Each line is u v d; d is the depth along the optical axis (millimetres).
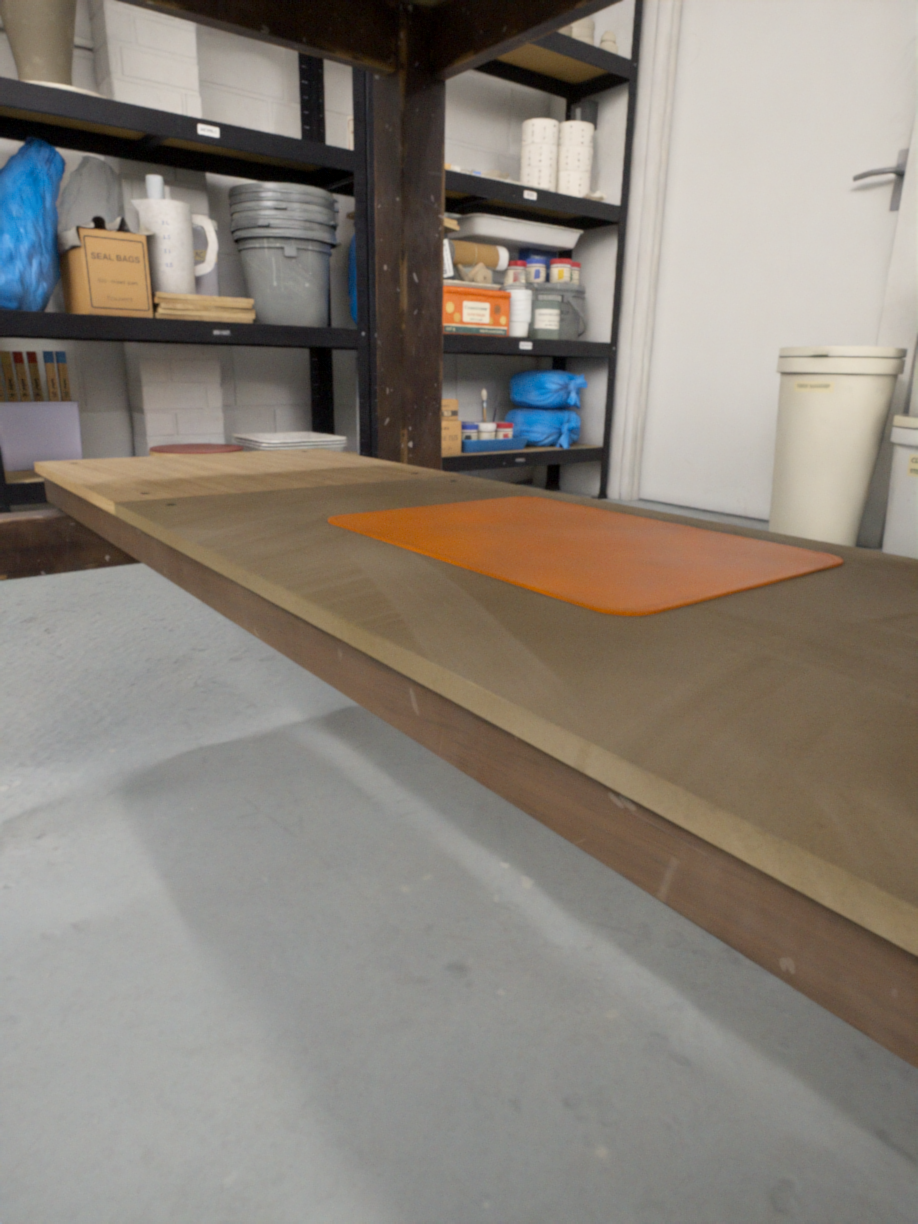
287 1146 488
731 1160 485
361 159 2103
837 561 474
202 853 780
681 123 2616
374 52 910
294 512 610
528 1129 503
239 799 879
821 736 247
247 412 2552
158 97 2045
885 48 2104
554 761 263
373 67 921
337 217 2575
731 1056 559
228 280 2411
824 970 194
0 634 1394
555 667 300
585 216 2870
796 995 616
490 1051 560
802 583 429
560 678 289
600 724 252
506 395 3191
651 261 2765
